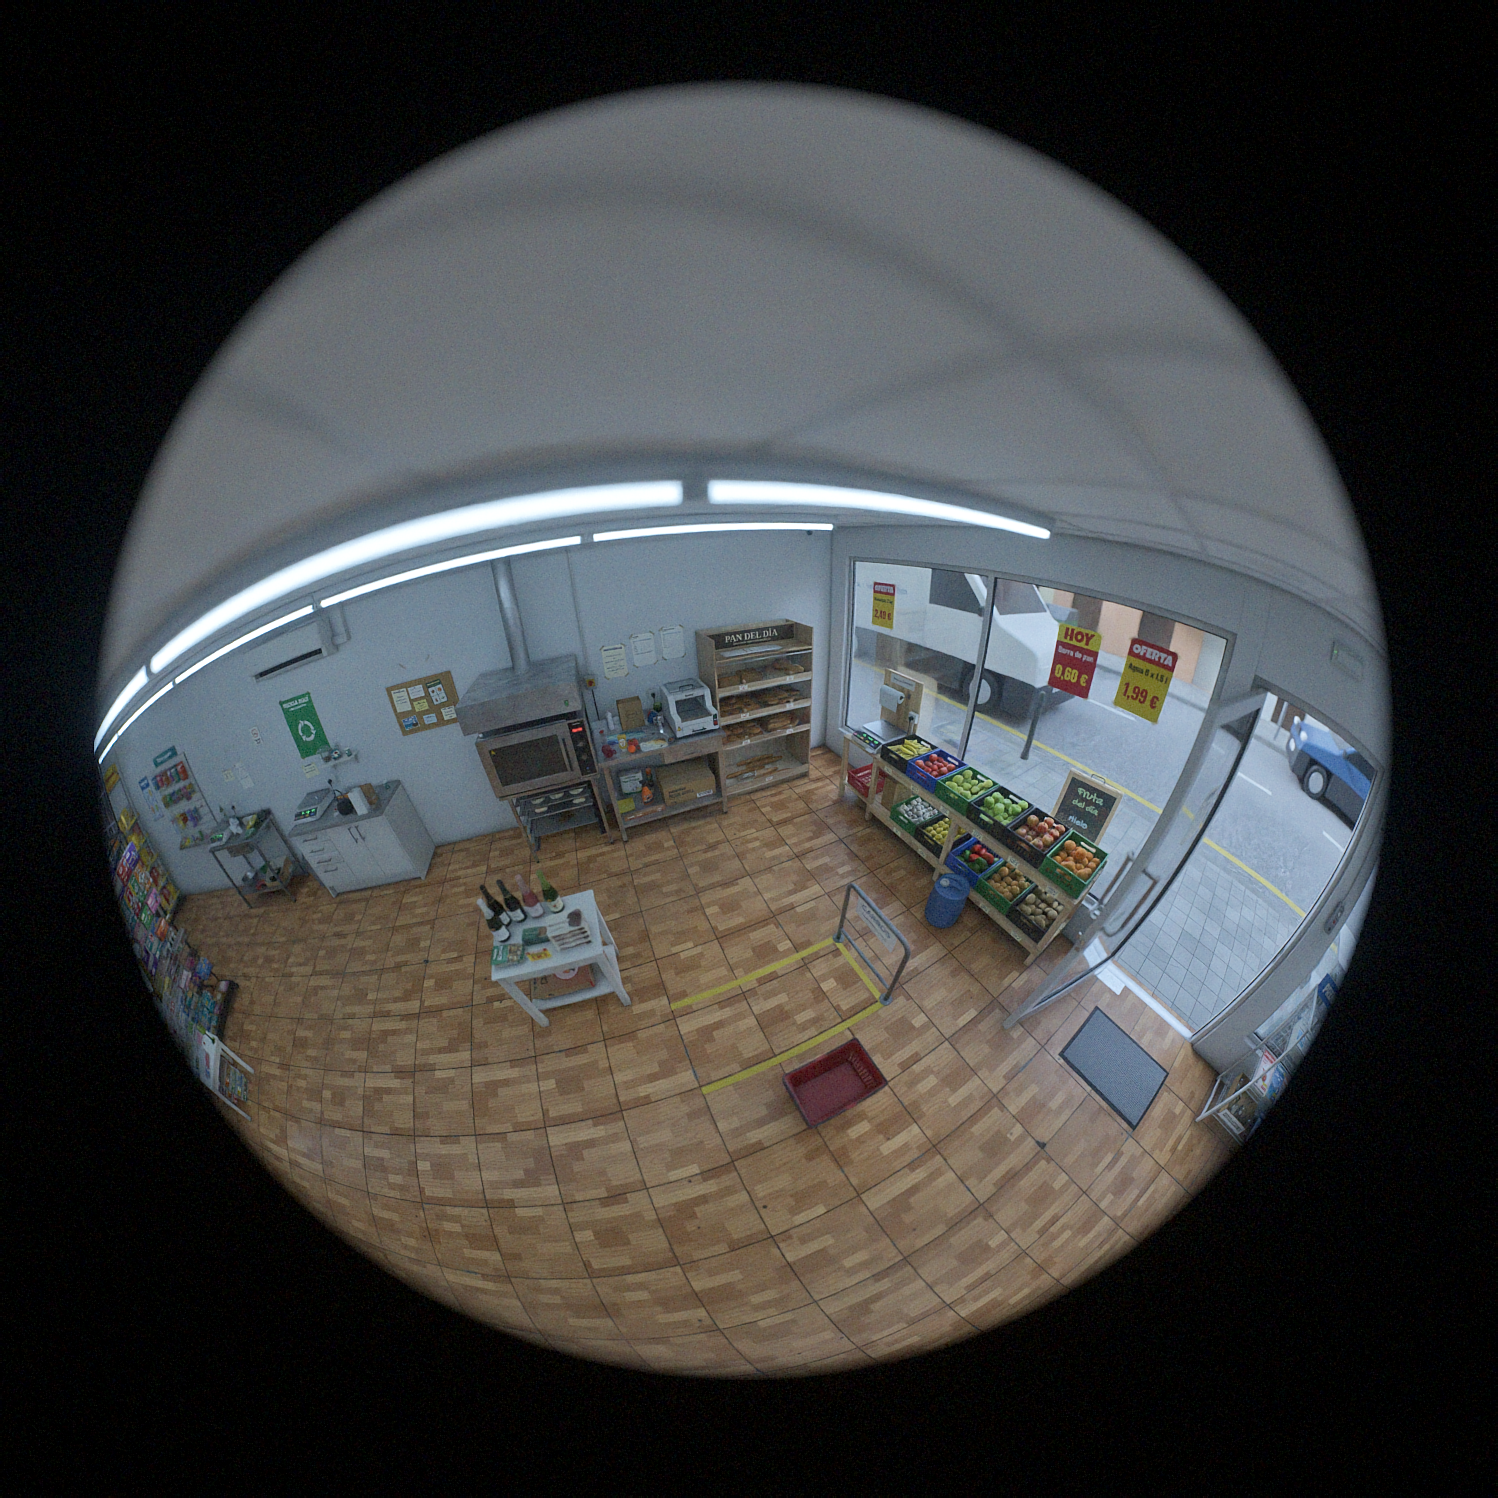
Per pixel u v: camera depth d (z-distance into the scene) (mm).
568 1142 1191
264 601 743
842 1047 1503
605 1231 775
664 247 112
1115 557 1402
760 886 2855
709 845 3296
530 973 1576
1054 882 1754
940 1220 732
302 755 2247
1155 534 832
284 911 2027
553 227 75
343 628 2103
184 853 1392
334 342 75
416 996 1783
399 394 180
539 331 174
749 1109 1430
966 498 923
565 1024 1828
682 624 3440
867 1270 567
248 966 1305
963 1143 1080
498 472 507
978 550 2231
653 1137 1279
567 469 557
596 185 51
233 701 1681
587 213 72
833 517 2141
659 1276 579
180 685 1180
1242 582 776
